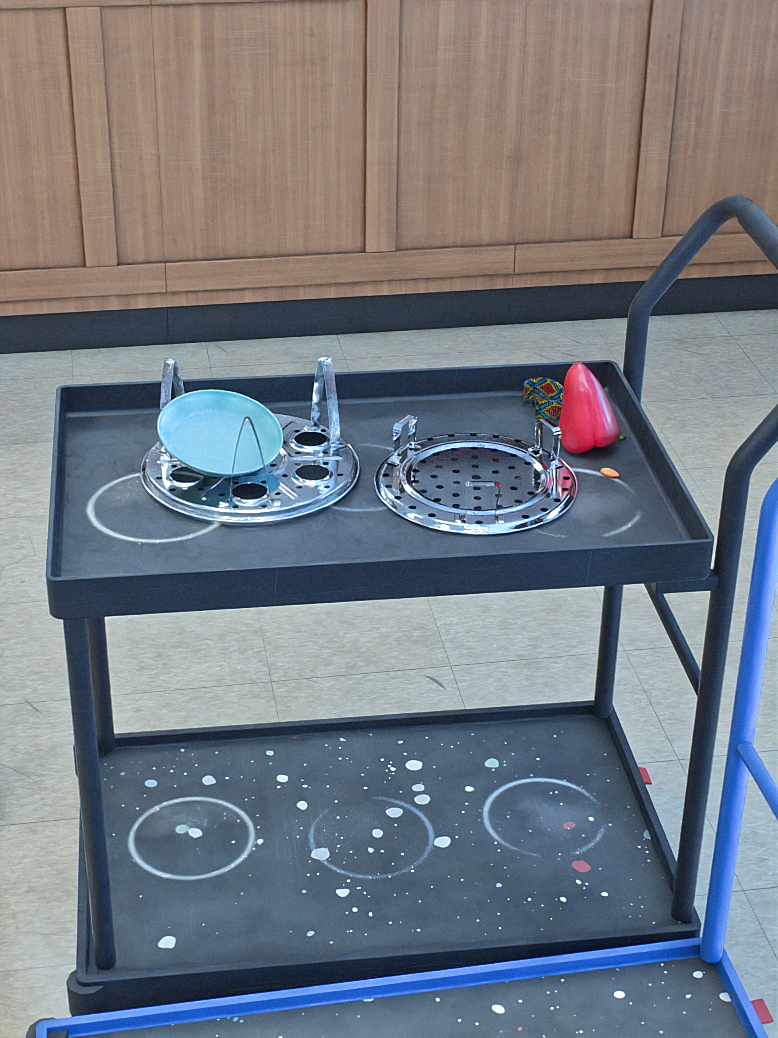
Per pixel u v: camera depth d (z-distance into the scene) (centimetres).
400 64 386.9
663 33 392.1
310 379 226.2
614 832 238.0
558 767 249.7
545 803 242.9
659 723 290.7
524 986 213.7
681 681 300.8
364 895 226.8
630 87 398.3
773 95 404.9
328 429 218.6
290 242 403.3
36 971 241.2
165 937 219.9
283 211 399.3
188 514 202.5
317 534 200.2
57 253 395.4
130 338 410.1
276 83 384.4
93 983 211.1
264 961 214.1
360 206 401.7
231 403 214.7
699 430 379.4
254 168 393.1
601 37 391.3
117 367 401.8
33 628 311.8
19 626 312.3
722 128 406.9
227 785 245.3
